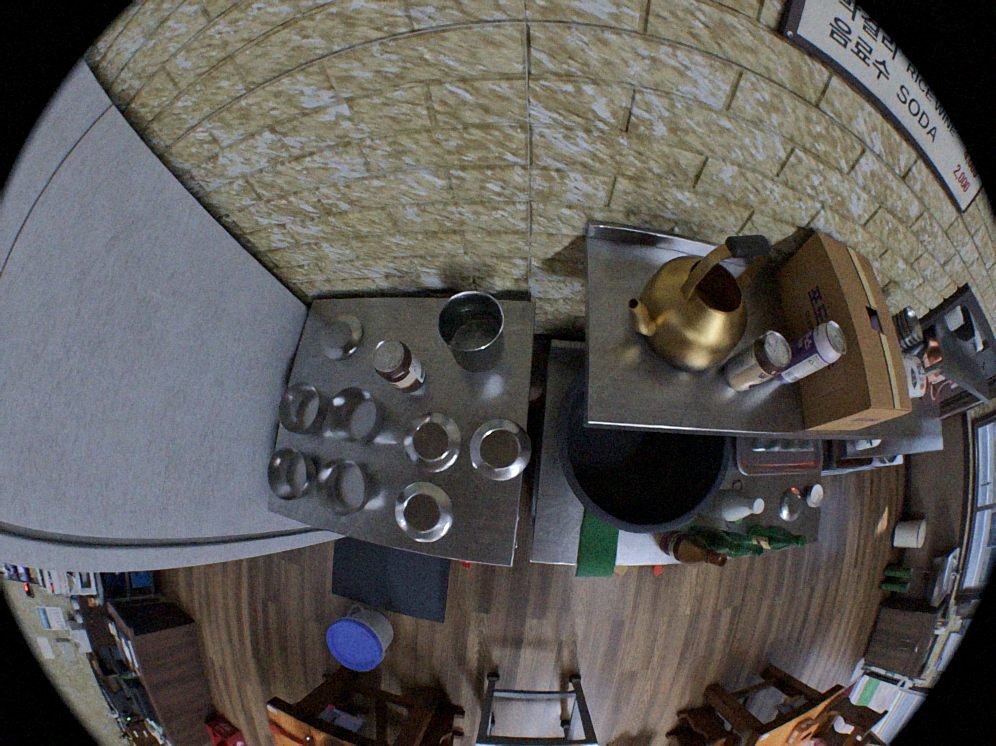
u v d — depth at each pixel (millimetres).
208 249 397
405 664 1369
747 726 621
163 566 300
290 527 693
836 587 1131
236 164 318
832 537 1262
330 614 1473
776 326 398
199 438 429
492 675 1296
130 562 231
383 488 563
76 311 159
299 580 1540
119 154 140
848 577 1123
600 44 180
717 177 301
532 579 1476
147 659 767
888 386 213
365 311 670
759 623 1207
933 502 717
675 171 316
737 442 753
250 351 556
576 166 350
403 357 500
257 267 536
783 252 383
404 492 545
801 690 660
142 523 277
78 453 171
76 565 118
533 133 311
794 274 361
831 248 275
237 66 163
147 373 310
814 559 1251
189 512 388
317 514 557
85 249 149
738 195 314
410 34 186
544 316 756
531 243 514
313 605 1492
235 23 98
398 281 665
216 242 411
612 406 390
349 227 496
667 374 394
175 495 361
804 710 458
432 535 520
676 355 363
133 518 261
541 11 154
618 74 210
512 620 1419
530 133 315
